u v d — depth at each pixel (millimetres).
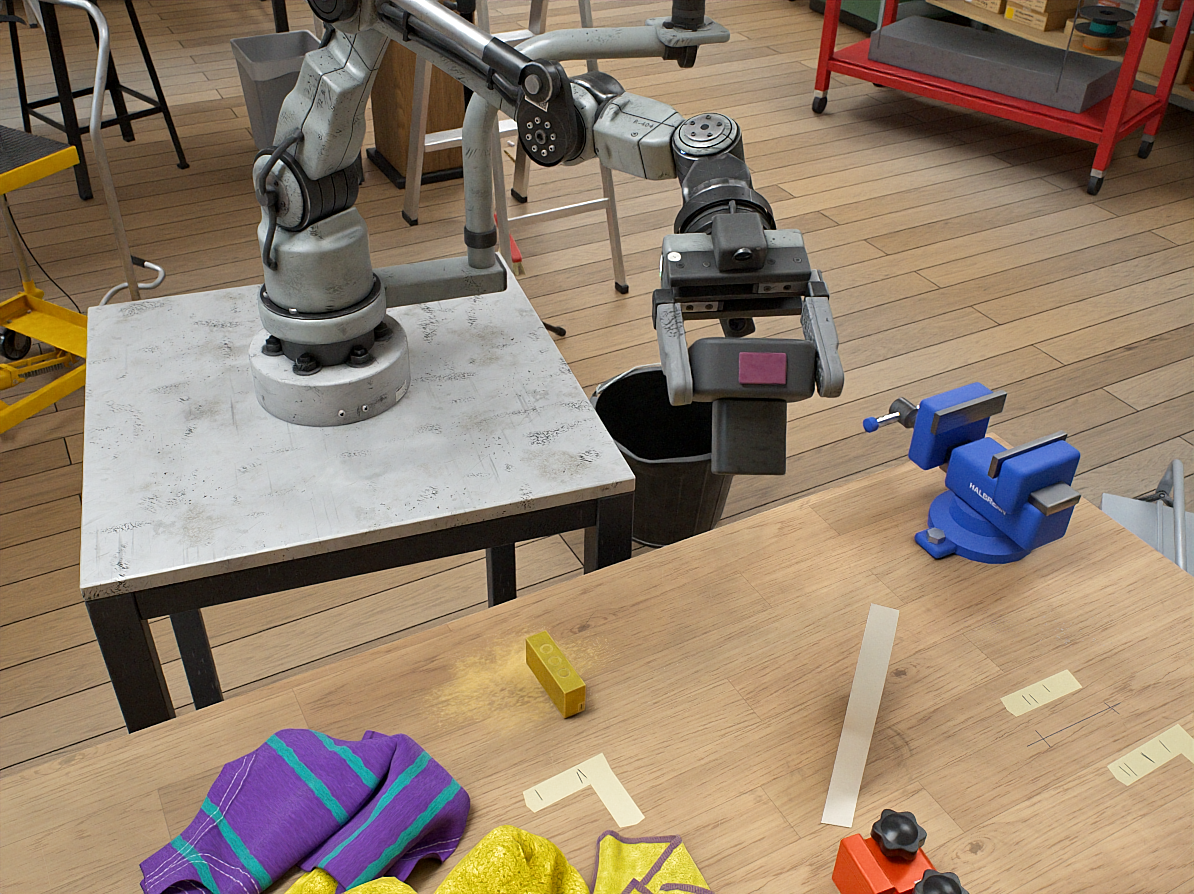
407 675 829
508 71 690
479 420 1029
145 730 785
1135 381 2845
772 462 587
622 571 923
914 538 957
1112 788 759
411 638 859
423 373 1090
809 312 603
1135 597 909
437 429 1016
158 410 1033
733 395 578
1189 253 3432
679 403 581
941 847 720
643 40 976
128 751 770
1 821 724
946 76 4016
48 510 2368
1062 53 3962
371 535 908
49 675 2004
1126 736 795
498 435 1010
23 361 2659
